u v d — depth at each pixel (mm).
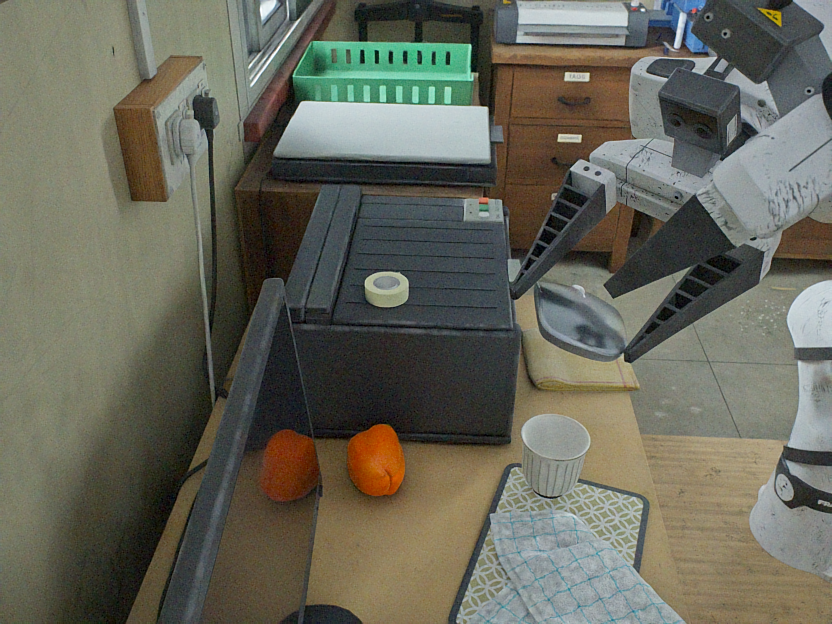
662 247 401
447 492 1005
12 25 677
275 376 707
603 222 2831
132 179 927
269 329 700
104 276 876
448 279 1055
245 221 1382
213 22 1233
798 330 1069
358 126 1451
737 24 351
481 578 891
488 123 1477
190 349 1181
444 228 1175
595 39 2548
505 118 2643
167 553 921
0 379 679
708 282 485
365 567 907
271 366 694
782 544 1147
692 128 488
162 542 934
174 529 950
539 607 847
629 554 921
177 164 963
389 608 862
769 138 331
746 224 336
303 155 1347
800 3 563
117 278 911
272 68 1625
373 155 1342
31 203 718
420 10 2748
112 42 874
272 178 1391
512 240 2894
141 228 976
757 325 2668
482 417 1043
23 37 695
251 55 1692
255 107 1481
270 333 701
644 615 831
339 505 985
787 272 2965
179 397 1140
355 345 990
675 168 522
